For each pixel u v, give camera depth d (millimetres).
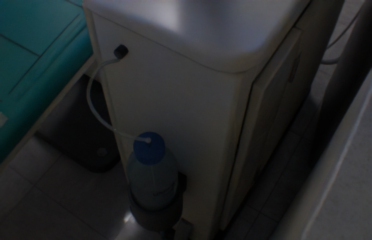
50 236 1069
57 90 818
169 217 692
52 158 1212
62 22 851
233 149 619
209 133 565
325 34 897
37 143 1241
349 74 949
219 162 612
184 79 503
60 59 813
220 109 505
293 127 1297
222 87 470
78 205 1126
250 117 567
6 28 865
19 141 799
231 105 486
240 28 443
